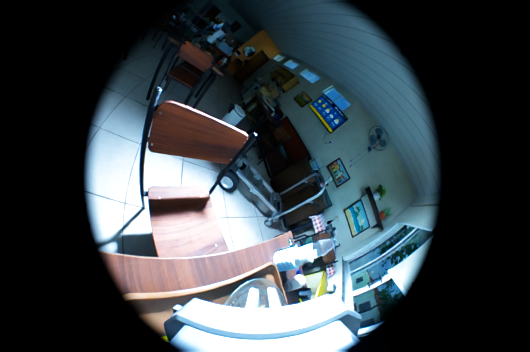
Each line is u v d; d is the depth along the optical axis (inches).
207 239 18.62
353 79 57.25
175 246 12.81
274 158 98.21
